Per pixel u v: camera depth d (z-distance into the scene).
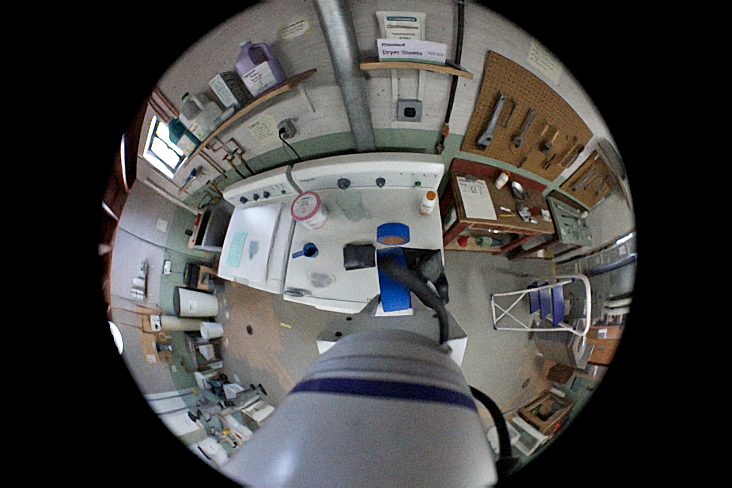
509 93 0.210
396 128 0.608
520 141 0.382
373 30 0.136
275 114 0.485
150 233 0.596
